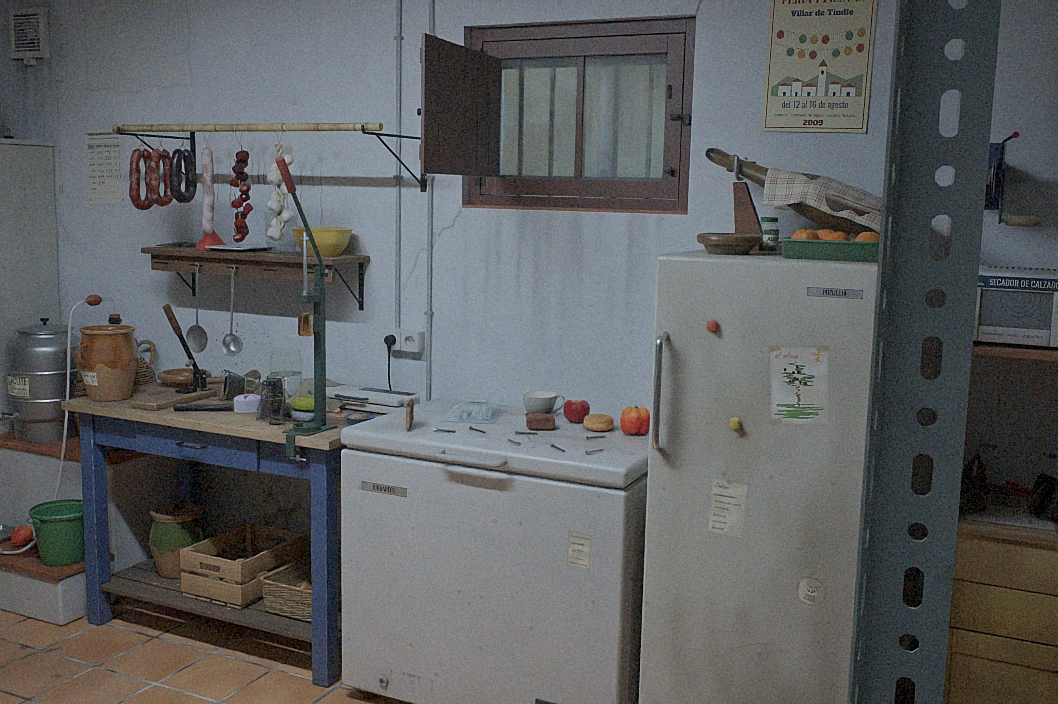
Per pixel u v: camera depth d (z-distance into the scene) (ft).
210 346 13.651
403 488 10.134
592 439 10.136
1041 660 8.385
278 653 11.821
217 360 13.628
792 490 8.505
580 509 9.337
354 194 12.401
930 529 1.469
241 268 12.413
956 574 8.587
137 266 14.037
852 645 1.426
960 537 8.539
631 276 11.024
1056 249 9.272
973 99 1.380
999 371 9.334
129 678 11.144
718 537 8.827
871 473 1.450
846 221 9.170
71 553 12.541
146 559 13.501
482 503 9.771
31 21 14.323
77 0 13.928
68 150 14.329
